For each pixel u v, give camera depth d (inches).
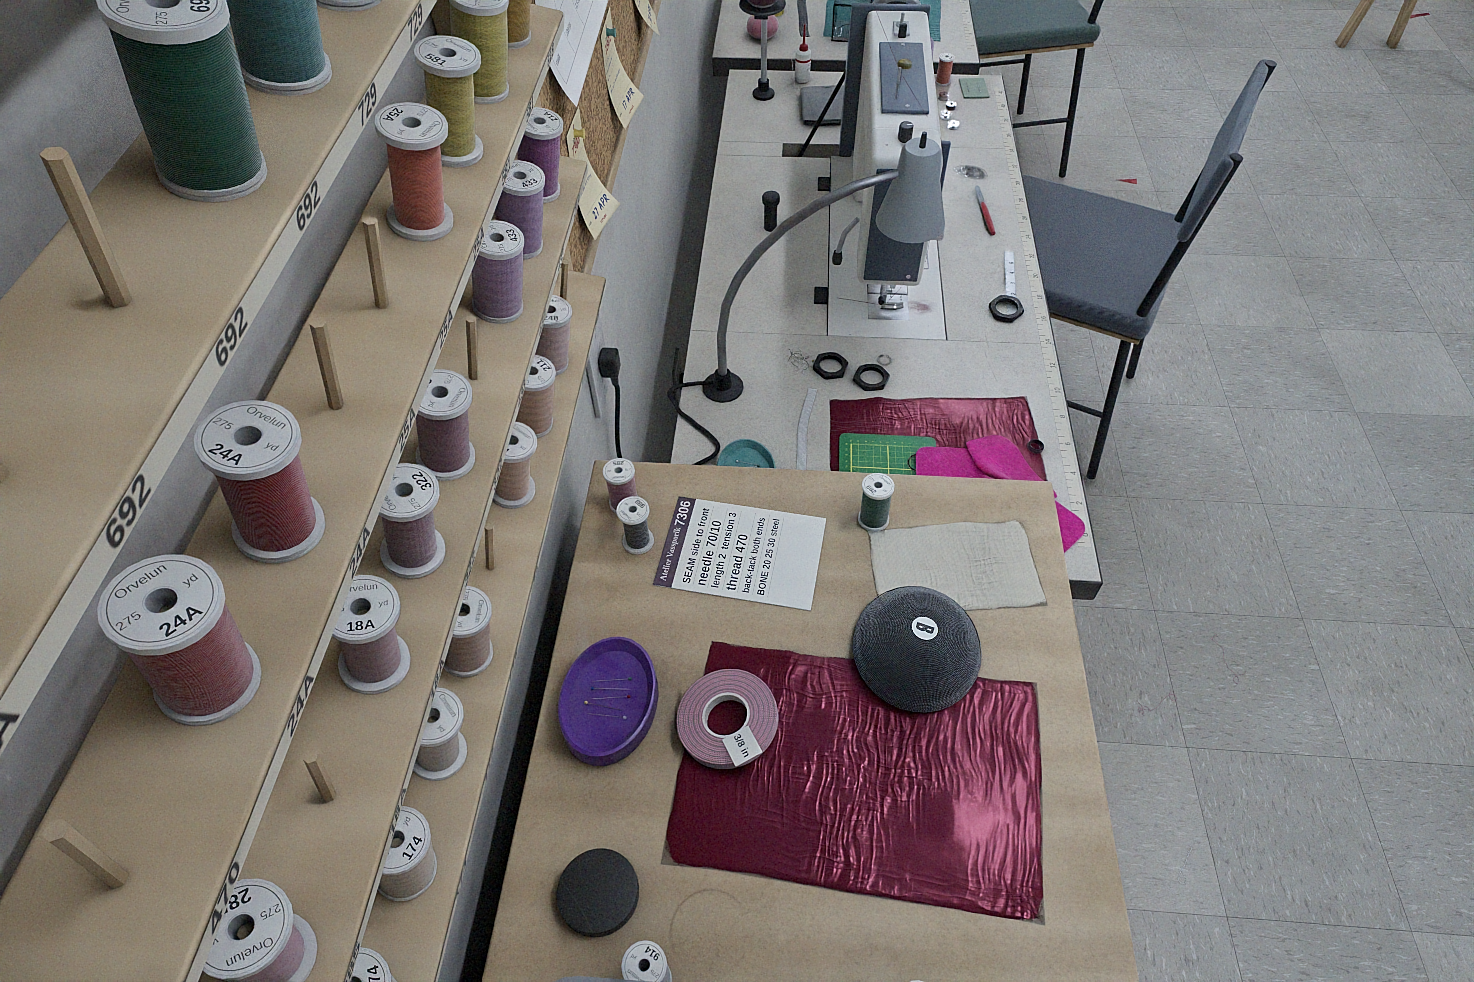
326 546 13.01
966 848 27.81
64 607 7.89
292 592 12.51
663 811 28.66
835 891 27.16
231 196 10.94
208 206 10.83
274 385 14.47
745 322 56.14
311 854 14.33
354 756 15.32
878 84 52.08
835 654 31.87
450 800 19.08
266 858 14.18
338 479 13.69
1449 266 103.97
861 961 26.01
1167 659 74.87
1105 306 72.60
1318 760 69.61
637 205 51.21
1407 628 76.29
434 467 18.68
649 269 56.42
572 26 32.56
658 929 26.60
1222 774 69.05
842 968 25.91
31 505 8.23
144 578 10.10
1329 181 114.08
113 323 9.58
